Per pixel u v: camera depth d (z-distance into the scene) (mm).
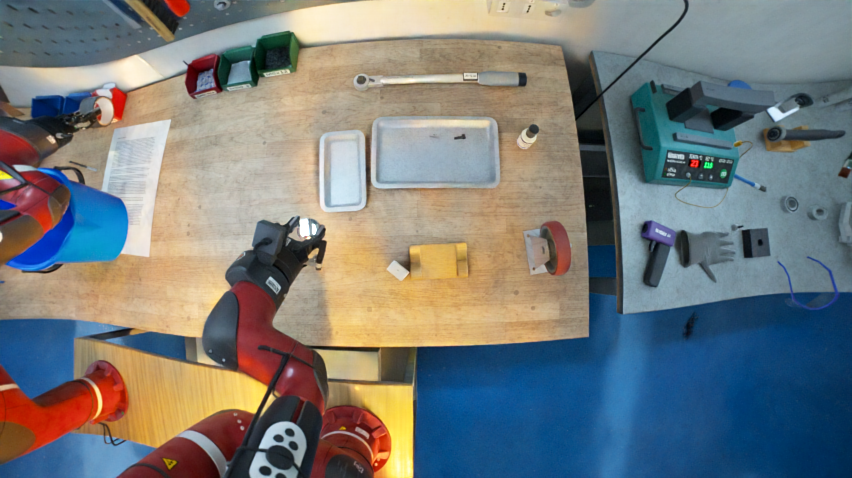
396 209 908
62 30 661
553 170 910
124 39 705
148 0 569
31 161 578
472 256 896
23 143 565
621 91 926
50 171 664
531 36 940
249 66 871
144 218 919
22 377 1768
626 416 1708
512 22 878
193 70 909
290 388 466
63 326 1793
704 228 890
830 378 1688
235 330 486
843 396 1679
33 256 696
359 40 971
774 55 816
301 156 923
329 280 897
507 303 886
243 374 881
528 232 895
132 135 944
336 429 799
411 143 918
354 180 912
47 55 738
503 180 910
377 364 1514
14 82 868
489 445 1714
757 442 1662
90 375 821
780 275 872
